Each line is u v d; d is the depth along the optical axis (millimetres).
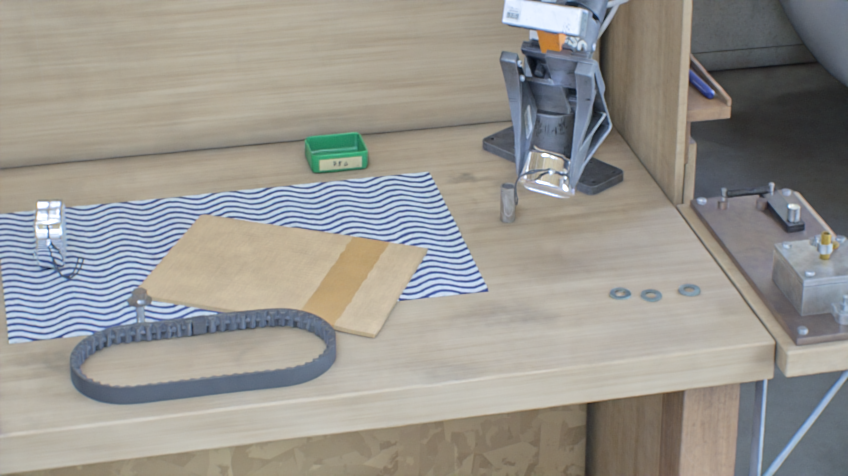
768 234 2504
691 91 2628
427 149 2735
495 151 2719
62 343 2267
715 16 5634
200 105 2704
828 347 2280
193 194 2606
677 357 2264
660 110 2625
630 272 2431
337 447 2923
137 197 2596
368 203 2586
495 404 2228
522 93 2290
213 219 2530
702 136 5302
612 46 2802
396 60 2750
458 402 2216
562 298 2373
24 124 2654
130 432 2133
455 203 2591
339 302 2346
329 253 2453
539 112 2653
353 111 2759
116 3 2630
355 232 2514
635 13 2695
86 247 2470
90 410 2144
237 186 2628
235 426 2161
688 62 2541
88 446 2127
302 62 2718
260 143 2742
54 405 2151
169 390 2160
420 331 2301
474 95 2794
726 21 5647
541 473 3020
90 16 2628
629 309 2351
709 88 2607
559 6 2206
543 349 2268
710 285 2405
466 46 2767
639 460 2814
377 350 2262
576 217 2560
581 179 2630
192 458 2873
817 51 5245
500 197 2539
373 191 2617
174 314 2326
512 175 2666
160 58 2669
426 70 2765
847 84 5287
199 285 2378
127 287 2382
